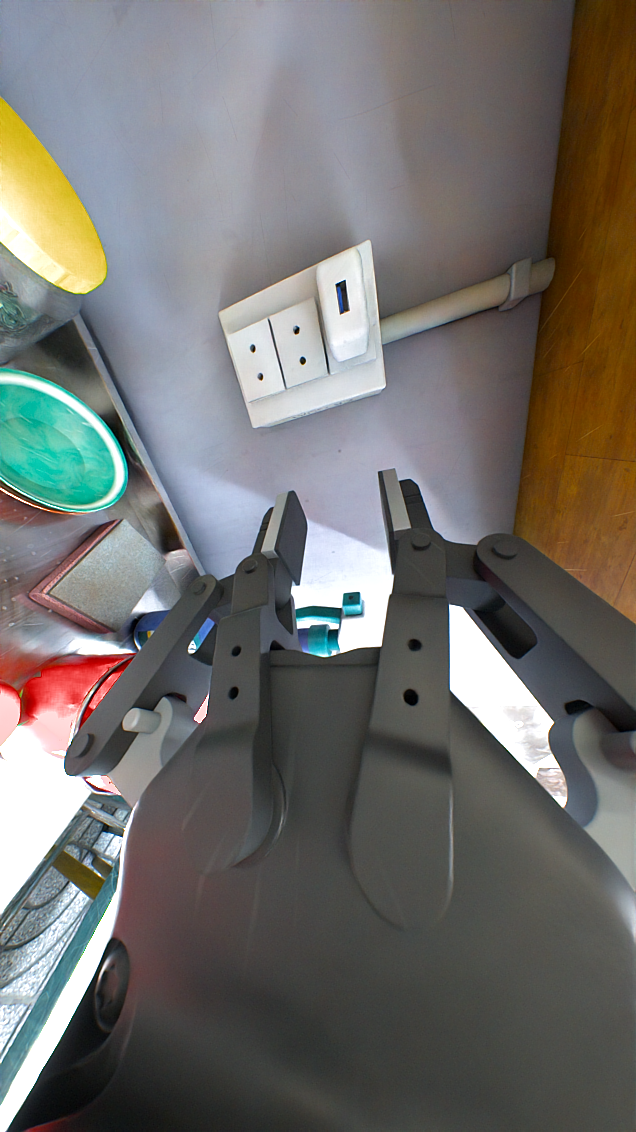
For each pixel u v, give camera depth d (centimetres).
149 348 22.7
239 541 31.9
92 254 14.9
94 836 78.3
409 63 12.9
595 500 14.6
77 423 21.7
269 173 15.9
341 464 24.9
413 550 6.3
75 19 14.0
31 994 59.9
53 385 19.1
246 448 25.8
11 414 17.9
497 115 13.2
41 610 19.6
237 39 13.5
